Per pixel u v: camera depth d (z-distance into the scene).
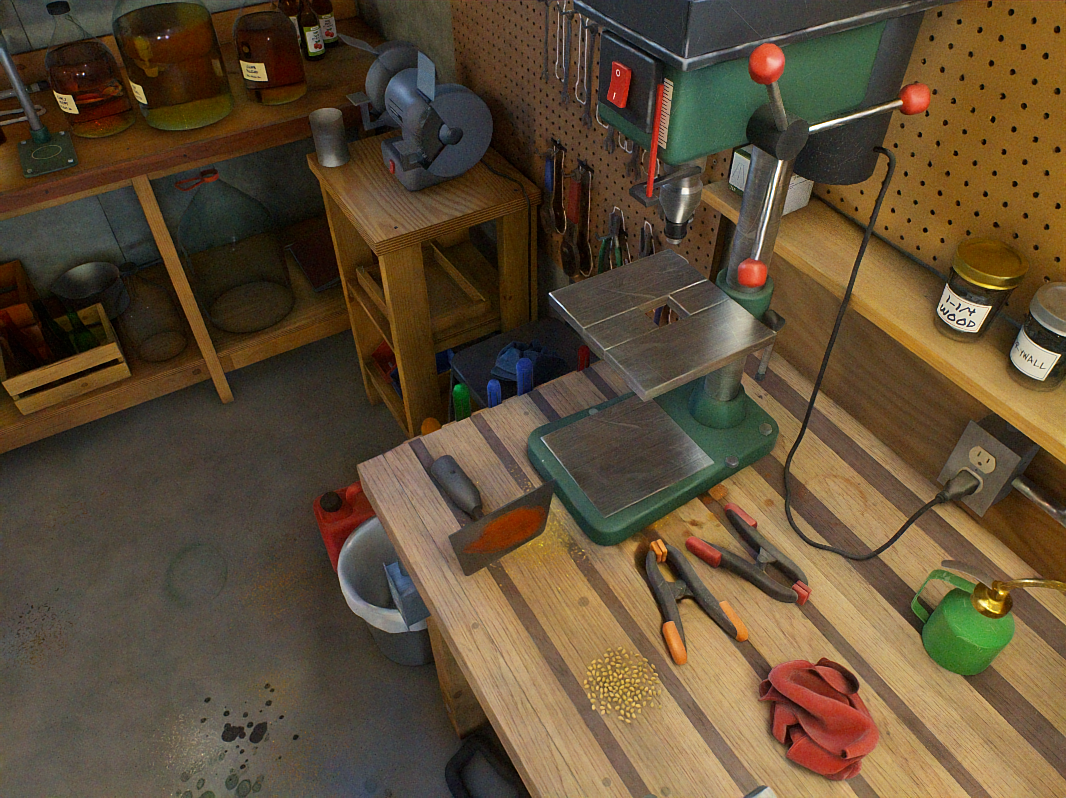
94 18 2.123
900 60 0.781
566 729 0.848
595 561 0.998
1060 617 0.934
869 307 0.930
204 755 1.702
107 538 2.107
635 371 0.852
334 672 1.837
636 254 1.530
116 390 2.233
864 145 0.841
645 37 0.635
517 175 1.793
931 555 0.999
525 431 1.156
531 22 1.550
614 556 1.003
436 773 1.674
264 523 2.139
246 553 2.071
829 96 0.744
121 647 1.882
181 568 2.039
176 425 2.400
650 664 0.900
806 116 0.745
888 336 1.054
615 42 0.675
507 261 1.841
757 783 0.806
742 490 1.076
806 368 1.223
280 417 2.420
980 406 0.964
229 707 1.778
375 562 1.832
